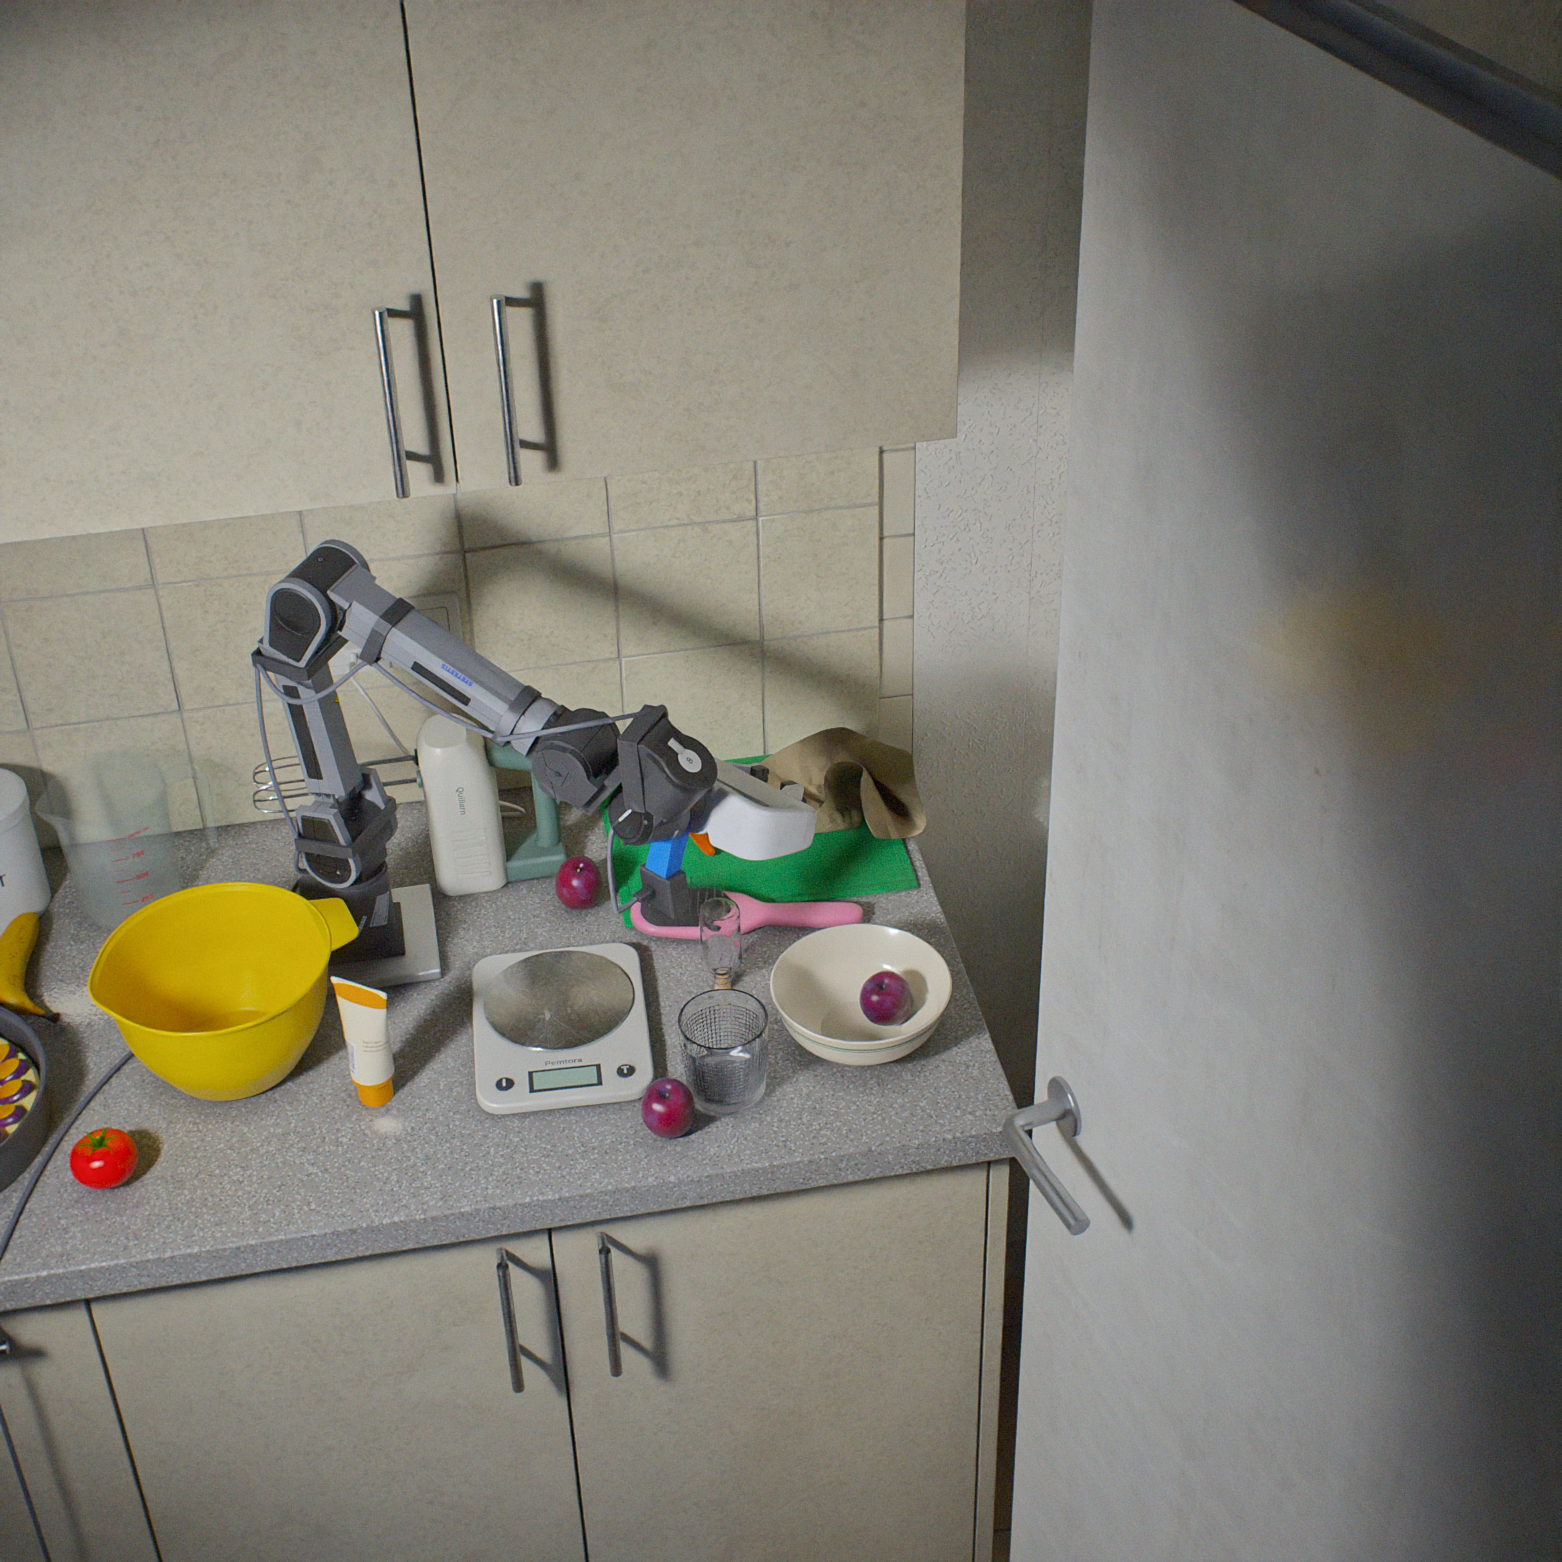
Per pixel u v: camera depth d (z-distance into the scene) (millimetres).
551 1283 2211
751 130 1869
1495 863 1303
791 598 2511
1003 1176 2240
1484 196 1172
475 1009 2270
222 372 1904
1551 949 1273
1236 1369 1781
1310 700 1445
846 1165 2136
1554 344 1150
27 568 2330
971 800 2722
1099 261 1561
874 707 2612
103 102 1765
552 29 1795
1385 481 1313
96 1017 2299
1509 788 1273
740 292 1946
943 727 2655
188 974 2274
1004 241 2329
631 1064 2202
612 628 2492
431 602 2424
